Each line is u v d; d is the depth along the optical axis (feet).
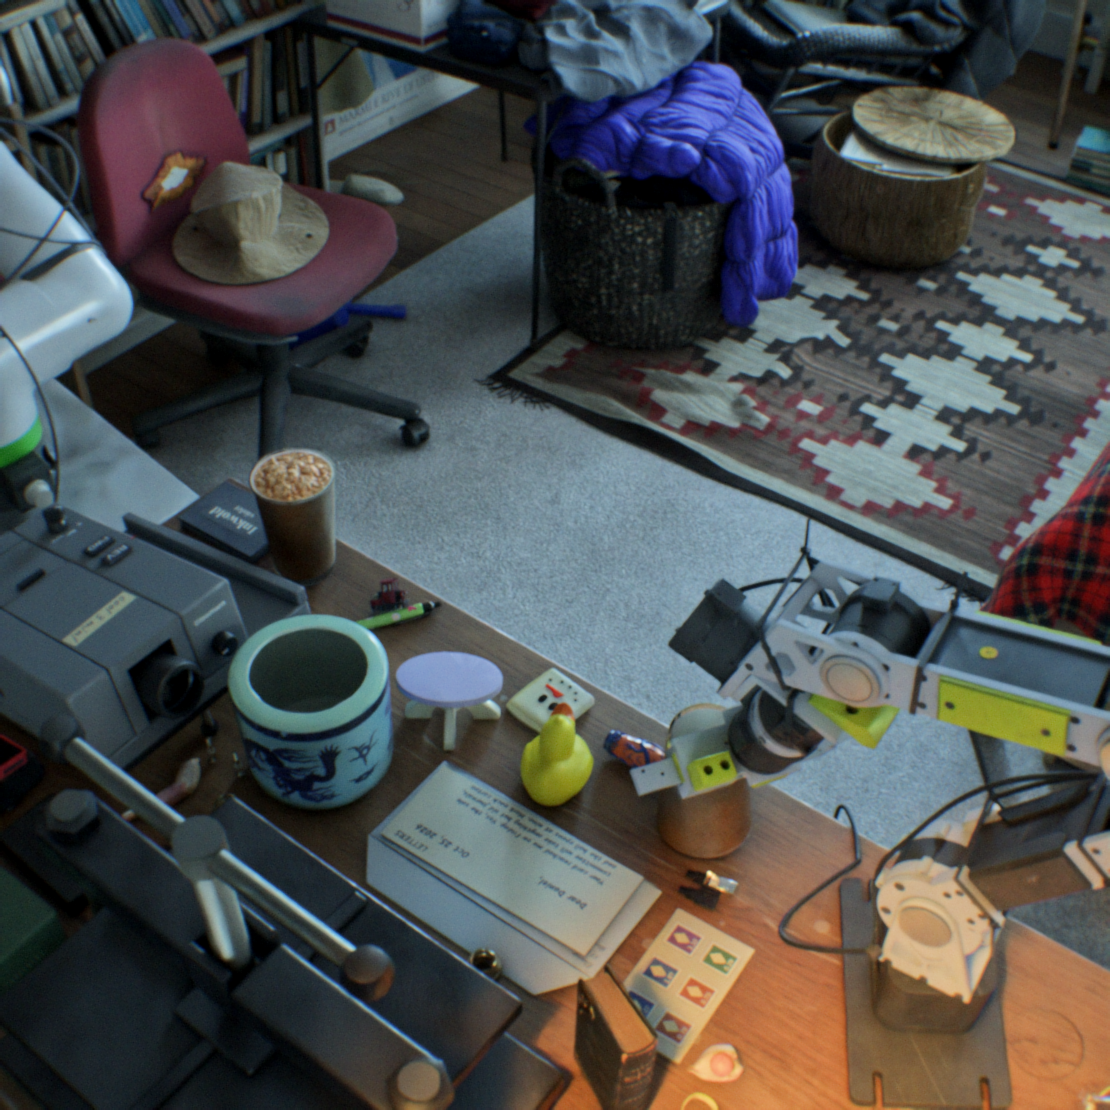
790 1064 3.446
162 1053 2.962
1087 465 9.508
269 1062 2.961
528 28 9.122
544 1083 3.258
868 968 3.620
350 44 9.609
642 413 9.772
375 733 3.873
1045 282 11.355
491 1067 3.285
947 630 2.849
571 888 3.795
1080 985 3.621
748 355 10.359
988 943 3.400
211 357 10.045
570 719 4.030
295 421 9.625
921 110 11.574
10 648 3.796
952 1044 3.453
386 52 9.472
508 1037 3.347
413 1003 3.086
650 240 9.508
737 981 3.624
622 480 9.236
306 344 9.596
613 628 8.213
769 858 3.922
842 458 9.465
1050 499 9.213
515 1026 3.509
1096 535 6.489
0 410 5.417
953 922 3.160
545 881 3.810
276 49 10.171
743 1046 3.482
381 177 12.418
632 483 9.216
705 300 10.130
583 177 9.762
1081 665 2.707
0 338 5.326
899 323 10.774
